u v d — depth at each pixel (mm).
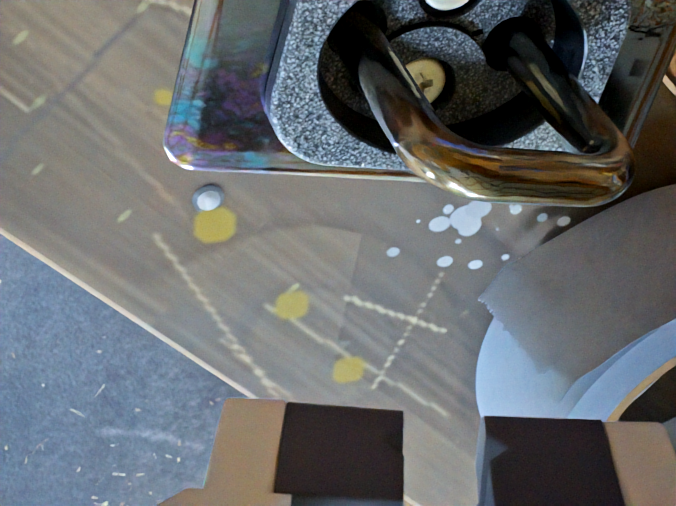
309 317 388
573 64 295
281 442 112
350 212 370
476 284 398
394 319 399
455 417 429
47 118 330
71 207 345
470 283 398
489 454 115
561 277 382
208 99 277
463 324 406
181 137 281
